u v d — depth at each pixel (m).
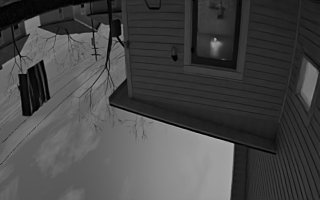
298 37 2.358
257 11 2.533
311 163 1.745
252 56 2.845
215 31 2.921
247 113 3.278
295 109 2.415
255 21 2.610
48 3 9.953
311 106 1.884
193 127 3.469
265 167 3.611
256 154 4.475
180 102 3.642
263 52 2.753
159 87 3.654
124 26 3.339
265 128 3.280
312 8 1.823
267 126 3.249
